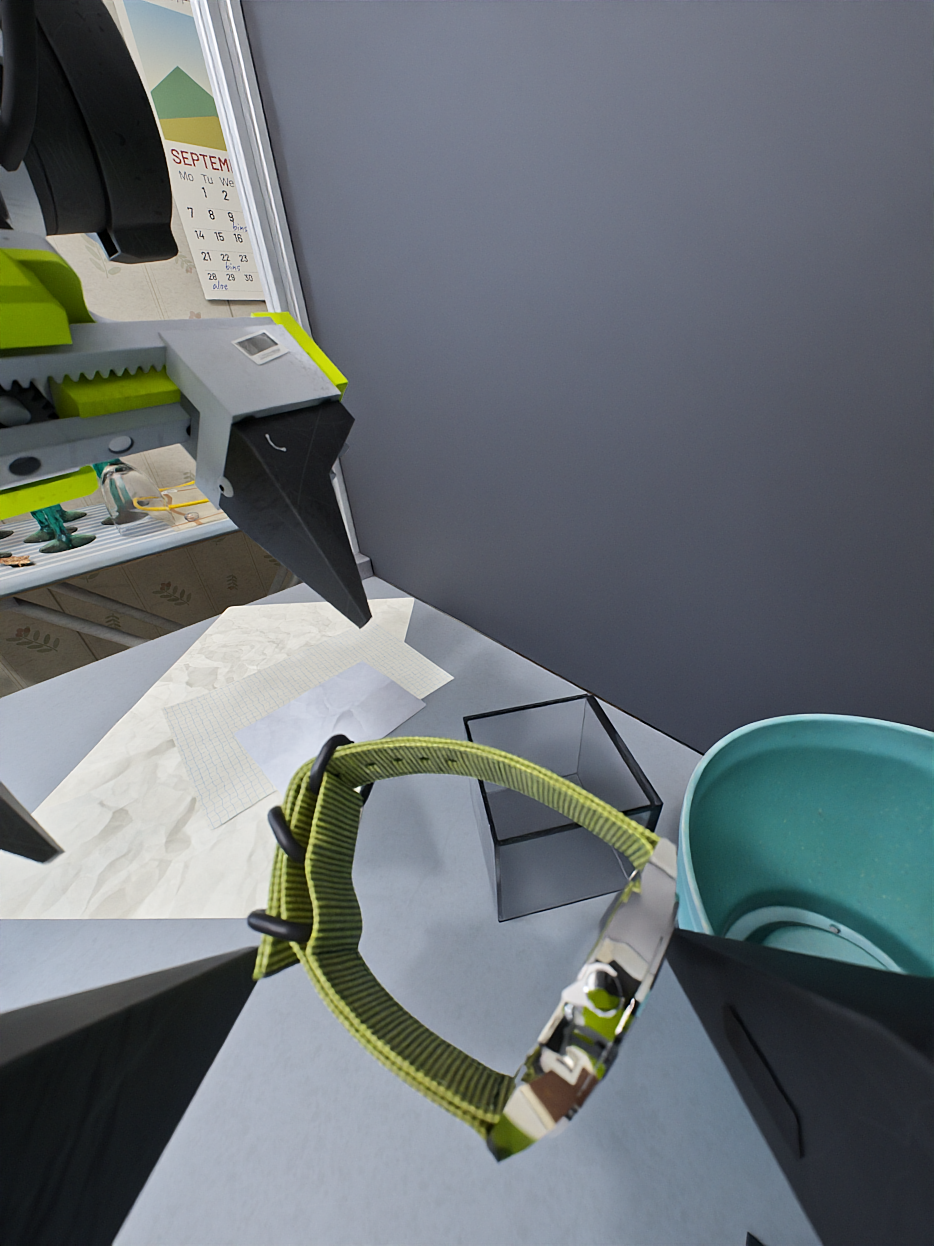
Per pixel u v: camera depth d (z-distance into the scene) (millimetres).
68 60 105
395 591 534
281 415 116
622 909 67
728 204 173
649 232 197
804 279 166
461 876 238
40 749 338
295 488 113
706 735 290
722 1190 143
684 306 199
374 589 542
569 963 201
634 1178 147
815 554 202
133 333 100
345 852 98
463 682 379
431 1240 138
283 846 83
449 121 244
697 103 167
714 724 282
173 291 823
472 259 271
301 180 358
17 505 110
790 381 182
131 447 109
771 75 150
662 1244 135
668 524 249
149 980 64
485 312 280
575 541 304
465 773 108
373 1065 175
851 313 161
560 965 201
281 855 85
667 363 214
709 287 189
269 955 76
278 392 116
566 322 243
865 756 186
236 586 1113
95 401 98
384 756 100
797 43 143
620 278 214
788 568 213
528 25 196
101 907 233
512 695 361
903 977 51
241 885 240
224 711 362
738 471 211
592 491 277
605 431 254
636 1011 57
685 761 294
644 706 320
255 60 338
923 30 124
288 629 471
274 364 119
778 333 179
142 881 245
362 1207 145
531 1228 139
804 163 153
